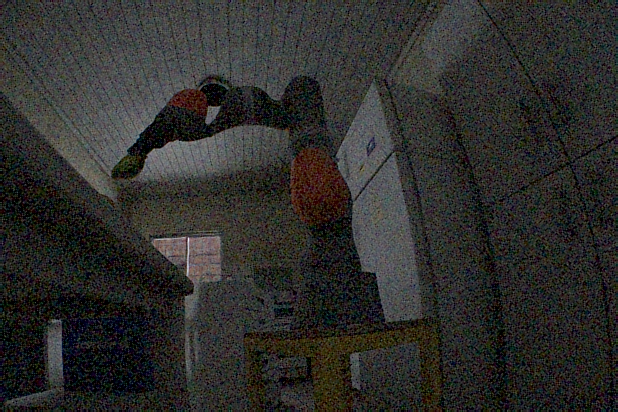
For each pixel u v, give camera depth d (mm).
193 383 1333
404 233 849
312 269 648
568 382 510
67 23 947
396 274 921
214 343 1344
